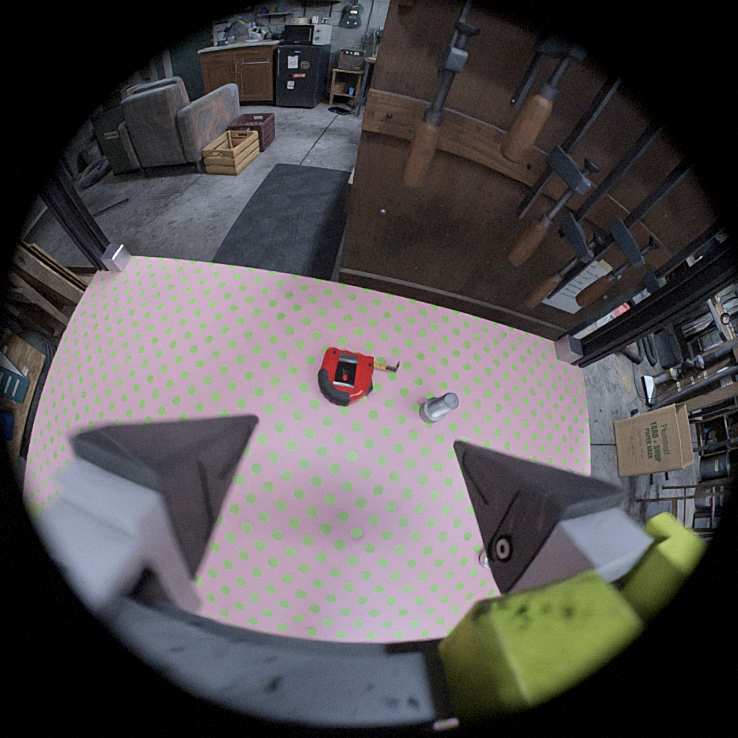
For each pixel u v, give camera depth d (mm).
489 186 359
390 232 491
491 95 219
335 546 262
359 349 354
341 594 240
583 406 400
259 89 1965
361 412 325
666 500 1035
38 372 531
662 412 1050
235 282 355
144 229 1286
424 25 146
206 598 202
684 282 198
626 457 1273
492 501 68
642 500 1218
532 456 346
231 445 68
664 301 238
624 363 1704
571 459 357
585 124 180
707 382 1026
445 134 281
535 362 408
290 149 1832
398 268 588
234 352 319
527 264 504
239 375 311
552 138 249
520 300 622
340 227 1535
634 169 230
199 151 1353
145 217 1323
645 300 268
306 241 1446
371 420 324
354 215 460
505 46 149
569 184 225
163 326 309
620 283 469
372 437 317
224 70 1624
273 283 366
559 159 236
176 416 275
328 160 1831
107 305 297
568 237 337
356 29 1558
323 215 1552
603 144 221
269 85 1933
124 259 317
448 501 304
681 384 1319
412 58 191
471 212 417
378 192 407
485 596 260
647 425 1152
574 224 321
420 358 367
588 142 230
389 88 236
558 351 420
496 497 65
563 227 348
